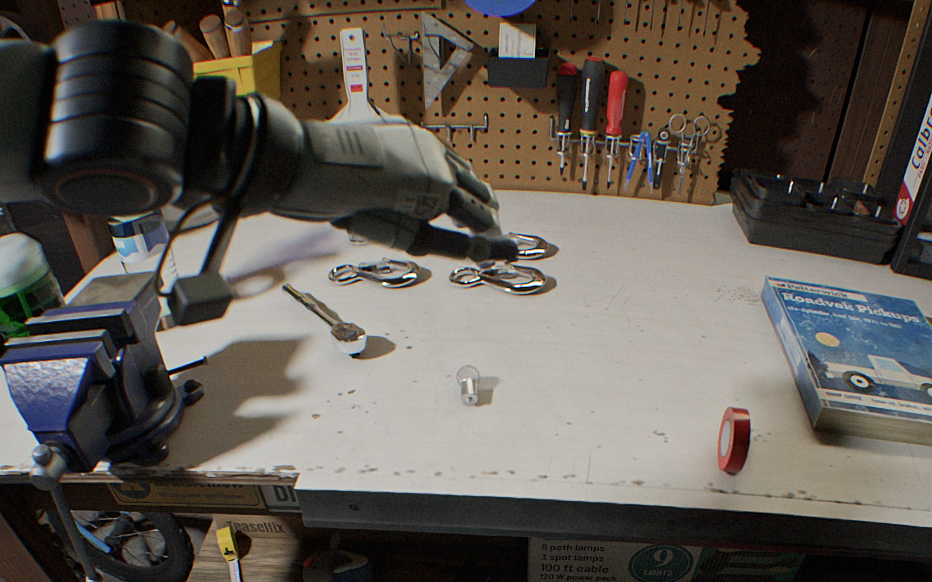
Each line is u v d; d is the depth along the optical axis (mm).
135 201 241
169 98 218
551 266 796
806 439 600
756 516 540
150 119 212
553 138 896
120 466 548
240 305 727
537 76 767
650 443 583
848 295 742
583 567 1162
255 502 641
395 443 571
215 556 1256
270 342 674
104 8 692
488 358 657
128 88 201
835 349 655
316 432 579
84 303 499
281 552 1268
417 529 566
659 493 544
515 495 536
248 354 659
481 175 951
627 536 563
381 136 310
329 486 537
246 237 857
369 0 725
